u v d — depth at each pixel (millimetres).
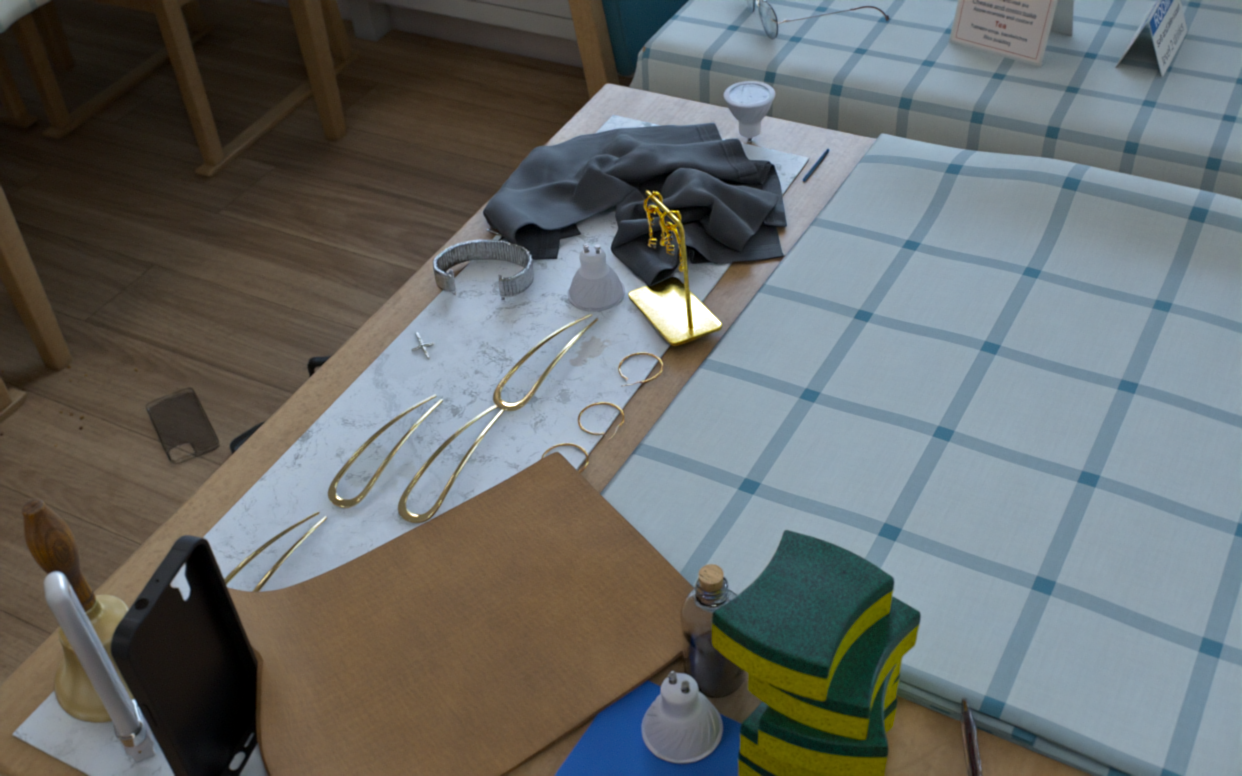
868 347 1087
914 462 983
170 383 2266
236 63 3099
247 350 2317
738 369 1078
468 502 988
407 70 3020
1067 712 818
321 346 2312
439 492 1003
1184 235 1142
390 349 1131
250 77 3045
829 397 1046
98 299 2456
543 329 1137
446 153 2749
